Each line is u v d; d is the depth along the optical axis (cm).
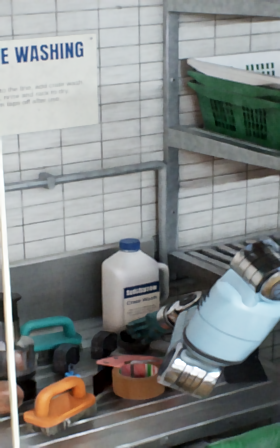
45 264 260.9
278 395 230.2
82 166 260.2
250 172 286.6
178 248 282.4
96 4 248.6
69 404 218.9
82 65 251.1
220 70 248.9
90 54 251.3
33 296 262.0
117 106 259.9
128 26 254.6
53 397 230.9
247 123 249.1
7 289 59.0
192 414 222.3
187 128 265.1
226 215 287.1
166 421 219.5
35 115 249.1
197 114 272.3
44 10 242.6
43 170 255.2
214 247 283.5
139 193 270.9
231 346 186.4
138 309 258.0
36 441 212.7
